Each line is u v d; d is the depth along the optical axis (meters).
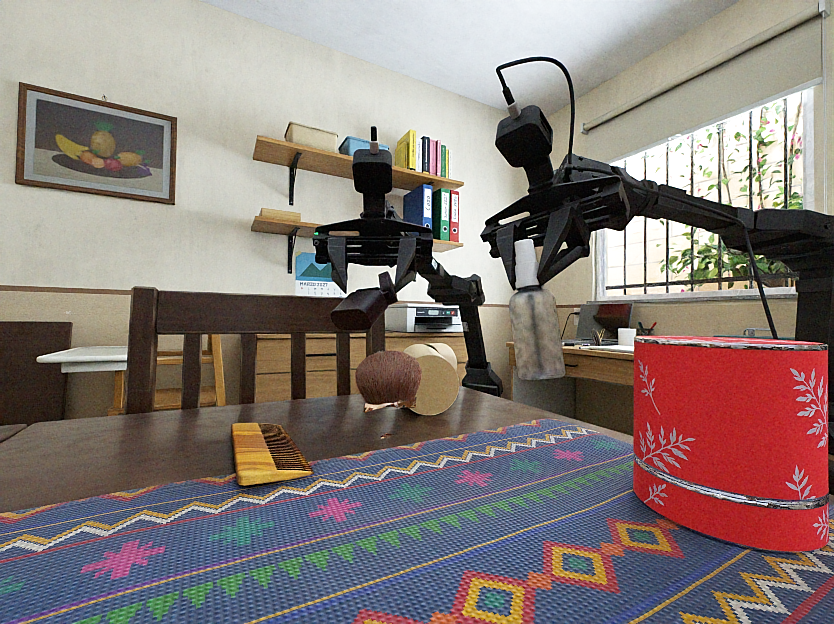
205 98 1.764
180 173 1.713
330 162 1.877
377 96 2.186
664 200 0.456
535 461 0.328
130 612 0.156
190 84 1.736
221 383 1.372
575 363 1.777
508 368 2.643
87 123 1.549
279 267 1.914
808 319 0.495
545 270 0.333
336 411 0.499
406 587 0.173
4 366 1.392
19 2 1.463
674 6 1.752
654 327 2.018
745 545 0.205
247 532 0.215
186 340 0.604
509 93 0.358
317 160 1.855
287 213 1.699
